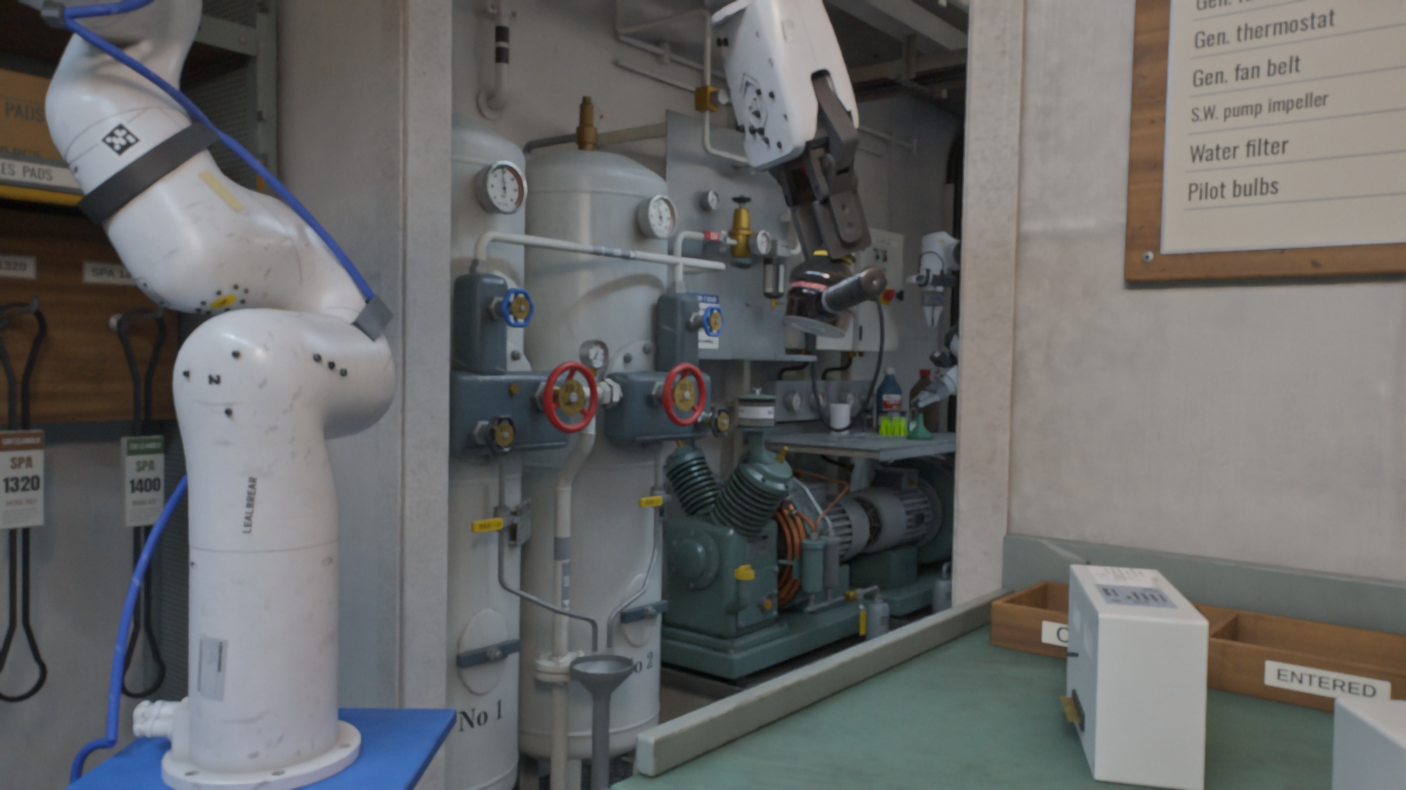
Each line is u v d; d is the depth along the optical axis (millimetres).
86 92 693
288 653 691
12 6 1538
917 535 3752
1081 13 932
